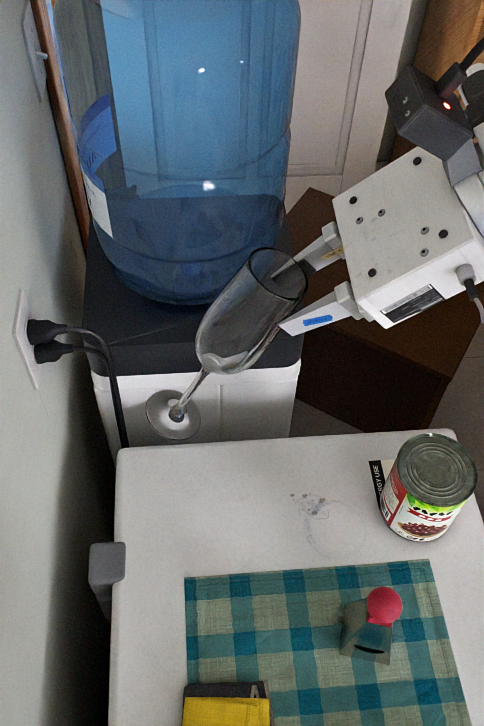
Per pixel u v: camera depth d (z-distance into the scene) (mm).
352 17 1891
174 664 805
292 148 2225
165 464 964
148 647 815
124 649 814
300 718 771
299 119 2139
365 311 476
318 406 1790
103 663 1298
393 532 909
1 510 696
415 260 445
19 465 774
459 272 440
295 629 830
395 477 843
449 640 826
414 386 1525
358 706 780
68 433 1074
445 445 858
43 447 897
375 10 1877
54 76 1035
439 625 836
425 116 383
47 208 1005
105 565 872
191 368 990
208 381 1020
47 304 970
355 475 959
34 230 913
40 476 872
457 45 1917
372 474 960
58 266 1065
